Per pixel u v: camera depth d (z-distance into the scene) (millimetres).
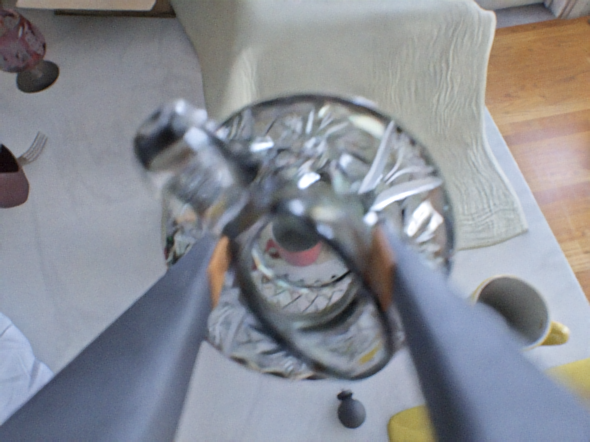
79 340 560
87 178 672
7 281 599
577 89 1905
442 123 677
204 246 128
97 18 840
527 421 67
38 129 719
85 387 76
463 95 659
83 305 581
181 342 91
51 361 549
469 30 596
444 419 76
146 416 71
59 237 628
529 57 1998
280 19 588
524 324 506
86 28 828
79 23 836
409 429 493
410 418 502
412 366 98
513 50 2021
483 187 645
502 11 2135
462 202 635
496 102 1882
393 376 531
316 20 586
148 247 617
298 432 506
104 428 67
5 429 67
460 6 597
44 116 732
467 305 97
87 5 736
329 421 510
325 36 588
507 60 1993
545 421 67
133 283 593
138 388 76
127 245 619
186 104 734
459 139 679
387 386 526
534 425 66
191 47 795
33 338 563
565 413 68
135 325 92
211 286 120
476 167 661
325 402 520
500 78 1944
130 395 74
